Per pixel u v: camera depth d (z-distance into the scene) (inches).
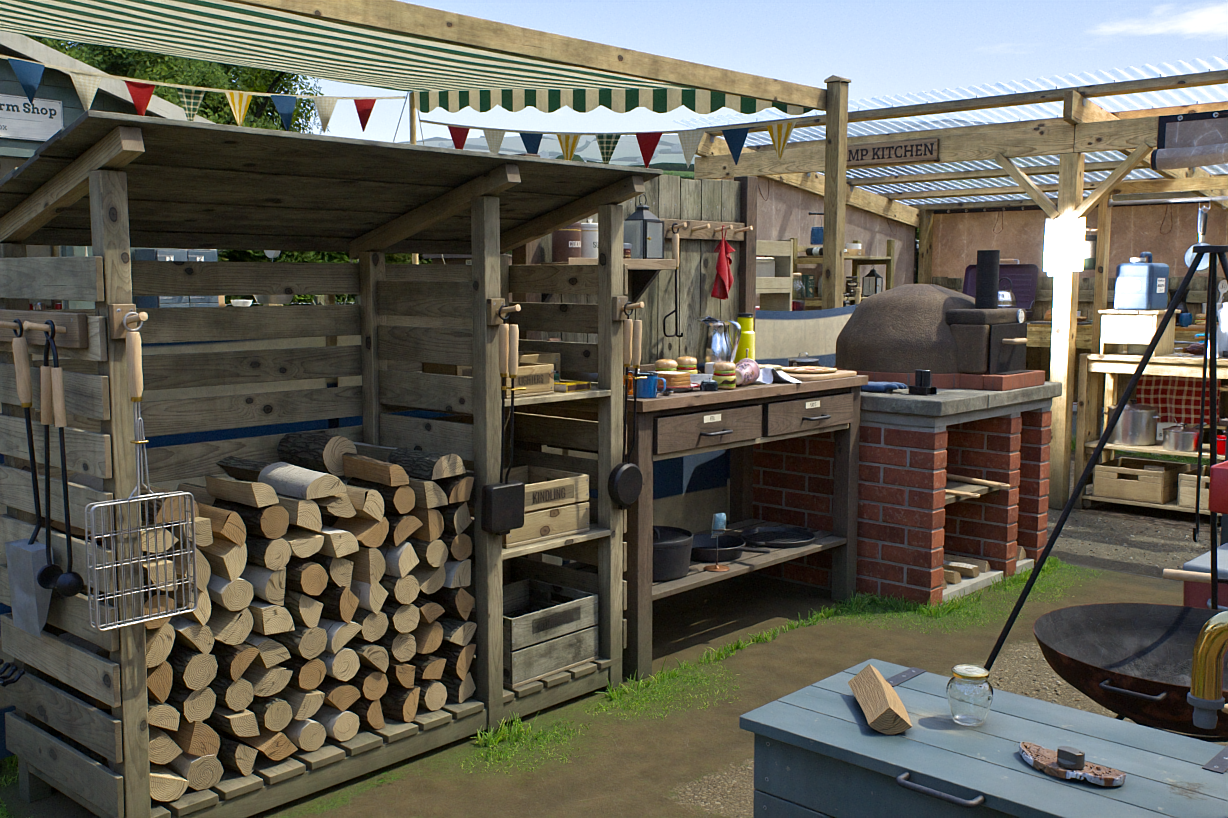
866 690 90.43
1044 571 204.37
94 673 101.94
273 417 133.62
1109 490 256.45
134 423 97.11
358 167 115.81
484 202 124.92
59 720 107.45
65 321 98.68
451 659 129.56
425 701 126.51
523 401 131.08
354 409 141.38
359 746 118.39
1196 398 259.88
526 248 156.34
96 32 194.11
